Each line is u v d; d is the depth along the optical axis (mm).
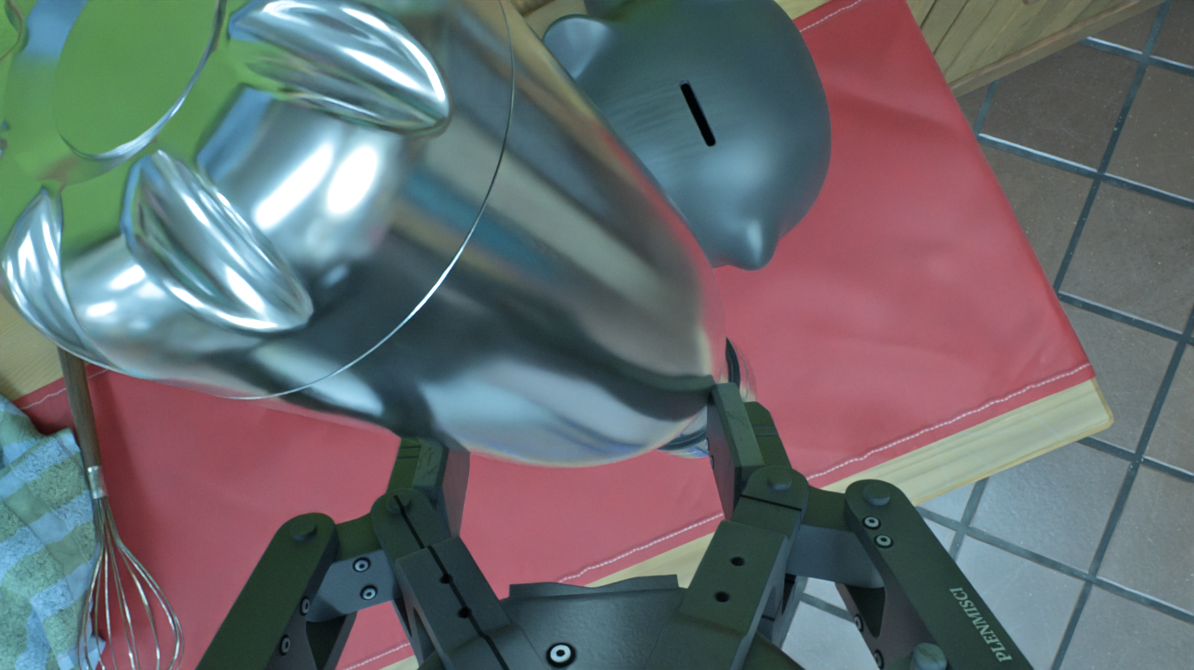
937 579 145
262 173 82
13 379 607
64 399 599
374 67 88
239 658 139
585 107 130
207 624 571
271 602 149
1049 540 1317
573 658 136
